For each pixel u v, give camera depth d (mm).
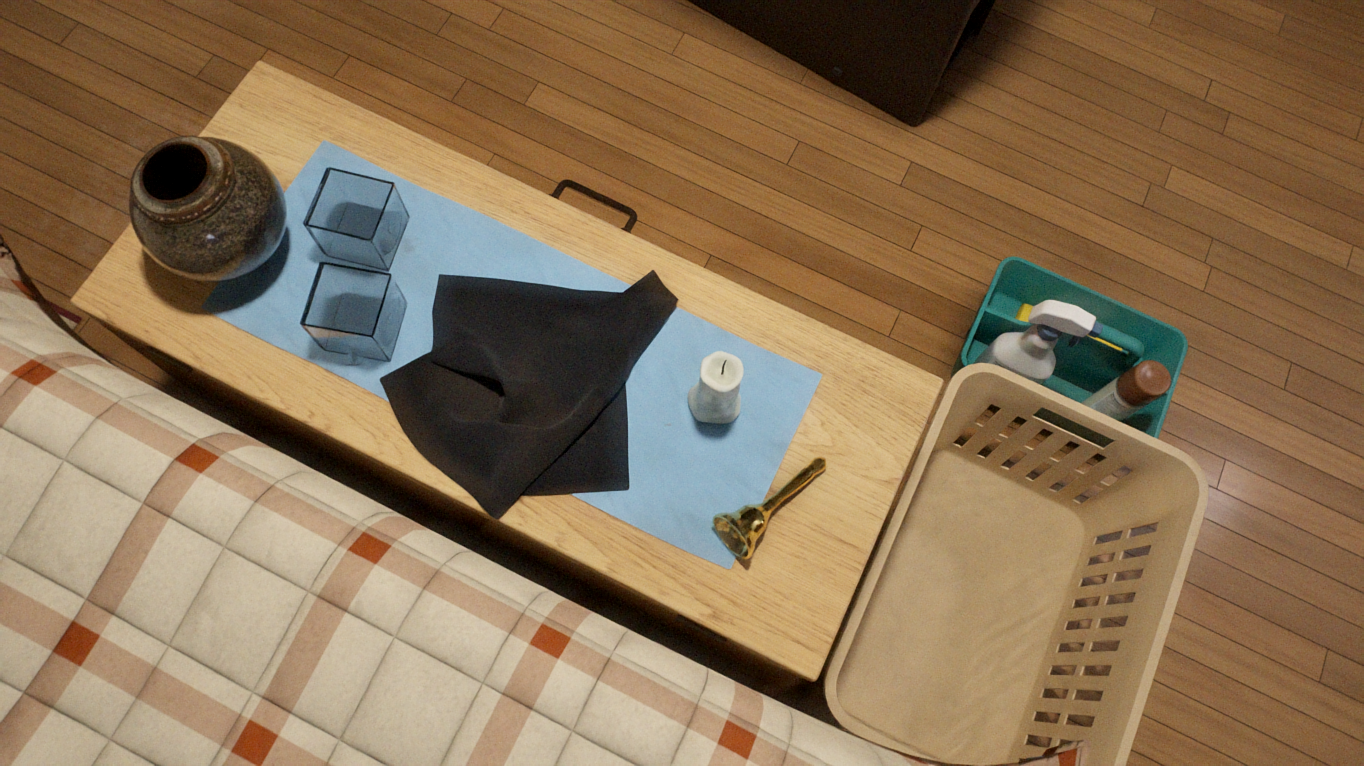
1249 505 1558
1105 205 1727
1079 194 1731
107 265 1095
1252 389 1625
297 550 865
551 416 1057
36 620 848
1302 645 1489
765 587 1016
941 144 1750
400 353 1078
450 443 1032
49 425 888
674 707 845
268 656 843
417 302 1099
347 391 1062
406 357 1076
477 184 1154
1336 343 1663
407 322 1090
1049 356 1454
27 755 815
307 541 869
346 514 897
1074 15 1862
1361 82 1847
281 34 1751
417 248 1120
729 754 829
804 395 1087
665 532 1028
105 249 1596
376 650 843
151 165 977
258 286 1094
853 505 1051
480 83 1739
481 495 1027
